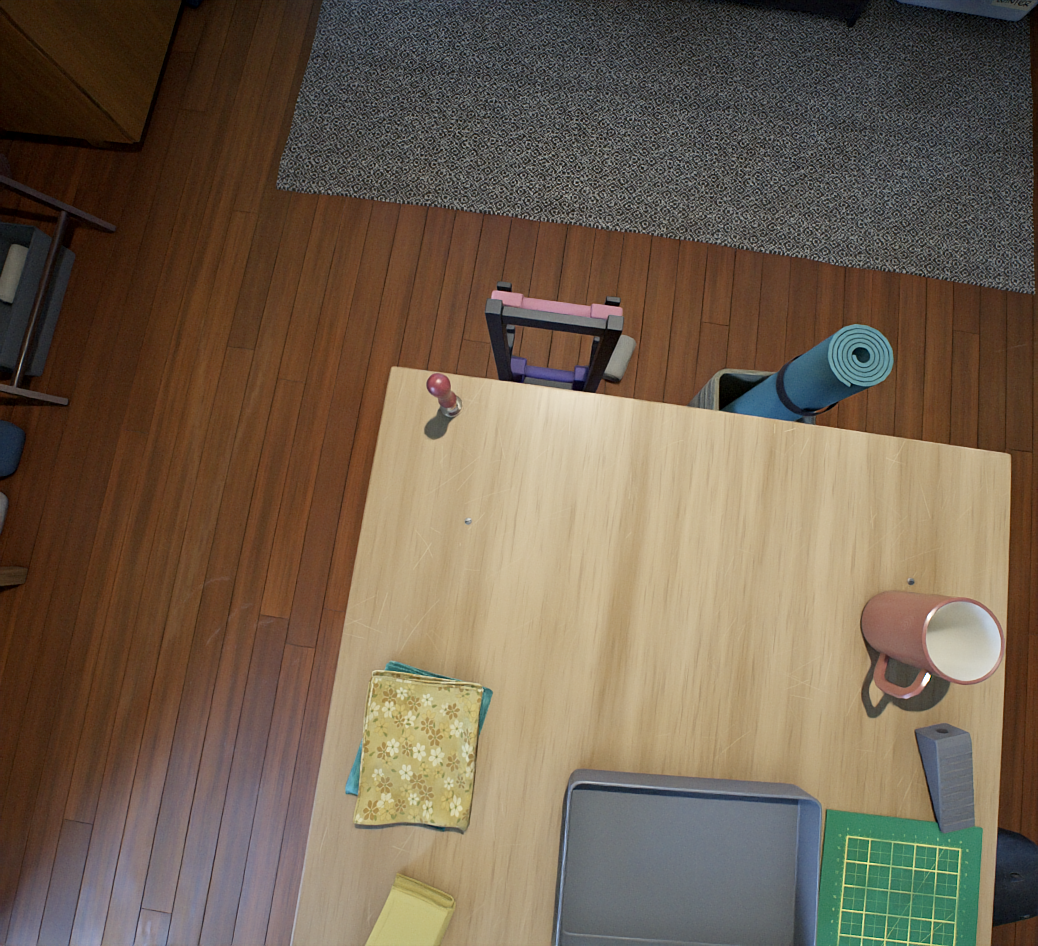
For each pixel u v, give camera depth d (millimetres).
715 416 548
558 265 1355
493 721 507
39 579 1241
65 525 1258
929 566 530
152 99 1410
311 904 484
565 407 548
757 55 1438
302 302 1336
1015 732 1215
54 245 1253
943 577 528
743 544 531
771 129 1407
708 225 1368
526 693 511
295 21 1445
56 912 1146
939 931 483
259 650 1226
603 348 755
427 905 466
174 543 1256
